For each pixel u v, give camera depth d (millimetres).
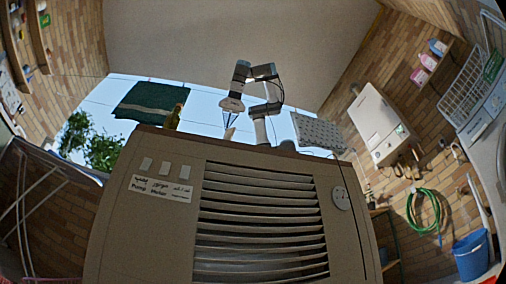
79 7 786
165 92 1031
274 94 785
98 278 154
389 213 1050
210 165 407
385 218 1109
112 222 237
